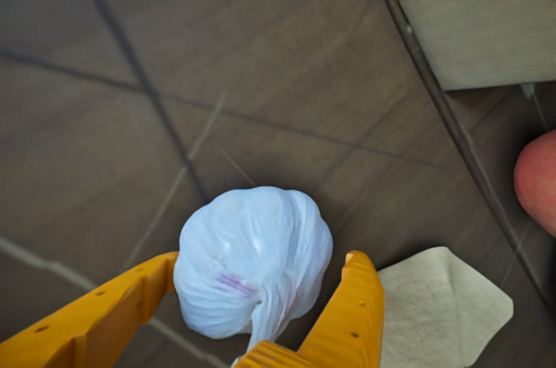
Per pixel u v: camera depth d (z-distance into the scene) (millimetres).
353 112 134
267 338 72
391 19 138
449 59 137
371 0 131
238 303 77
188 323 83
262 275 77
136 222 100
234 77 108
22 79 86
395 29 139
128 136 96
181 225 106
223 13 105
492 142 181
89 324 63
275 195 91
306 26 119
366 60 134
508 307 172
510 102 184
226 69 107
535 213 170
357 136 136
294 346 133
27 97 86
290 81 118
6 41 84
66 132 90
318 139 127
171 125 101
